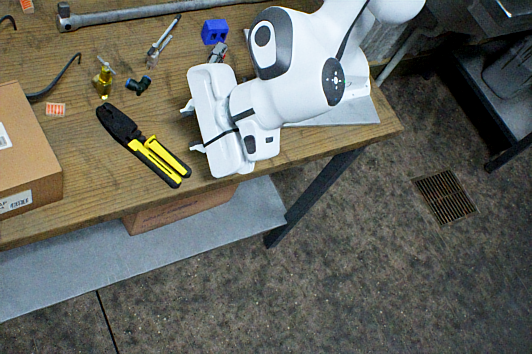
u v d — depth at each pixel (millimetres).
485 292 2219
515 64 2350
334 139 1235
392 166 2404
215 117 918
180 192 1051
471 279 2230
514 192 2555
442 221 2344
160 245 1647
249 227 1770
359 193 2274
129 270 1581
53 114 1041
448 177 2474
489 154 2631
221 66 909
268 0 1390
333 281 2032
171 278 1850
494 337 2126
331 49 860
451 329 2084
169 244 1657
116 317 1732
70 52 1133
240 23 1328
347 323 1965
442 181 2461
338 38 864
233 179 1112
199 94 928
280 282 1965
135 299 1778
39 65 1095
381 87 2634
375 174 2351
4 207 881
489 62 2594
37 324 1653
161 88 1159
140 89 1114
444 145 2568
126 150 1059
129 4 1249
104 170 1024
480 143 2651
